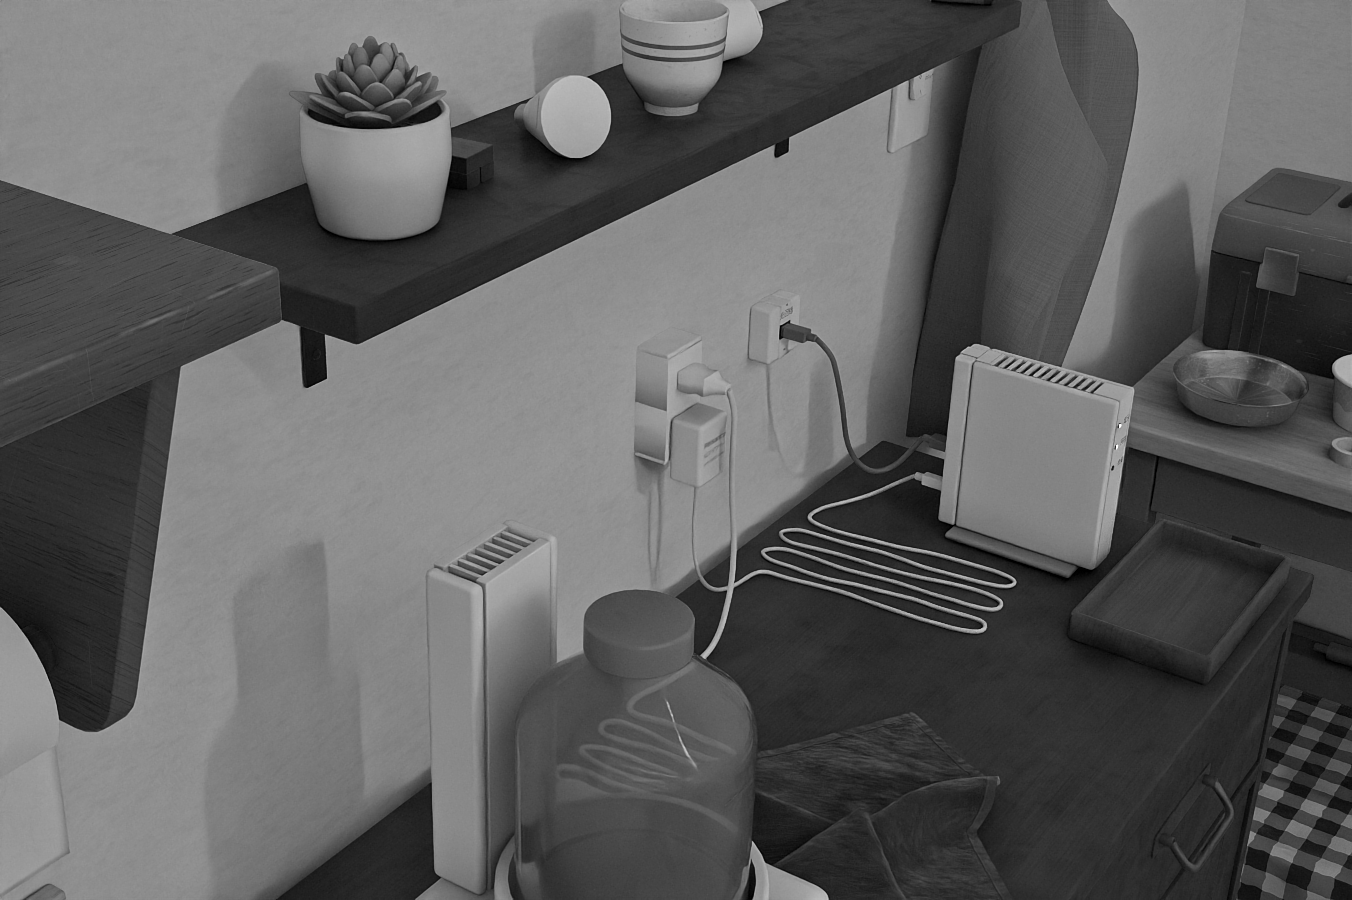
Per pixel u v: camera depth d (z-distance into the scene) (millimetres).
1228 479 2195
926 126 1845
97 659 905
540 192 1157
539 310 1406
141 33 1026
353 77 1053
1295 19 2556
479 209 1129
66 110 999
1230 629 1591
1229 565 1723
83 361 706
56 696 937
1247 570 1716
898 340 1949
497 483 1423
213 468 1165
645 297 1523
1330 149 2593
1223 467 2160
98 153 1024
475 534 1417
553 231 1127
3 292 748
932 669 1570
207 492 1167
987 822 1398
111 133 1028
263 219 1104
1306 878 2324
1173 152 2506
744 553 1725
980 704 1529
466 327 1338
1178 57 2419
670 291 1552
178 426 1131
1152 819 1519
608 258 1463
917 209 1900
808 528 1768
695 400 1573
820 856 1325
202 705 1217
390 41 1191
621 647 1067
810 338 1672
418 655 1400
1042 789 1434
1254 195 2360
